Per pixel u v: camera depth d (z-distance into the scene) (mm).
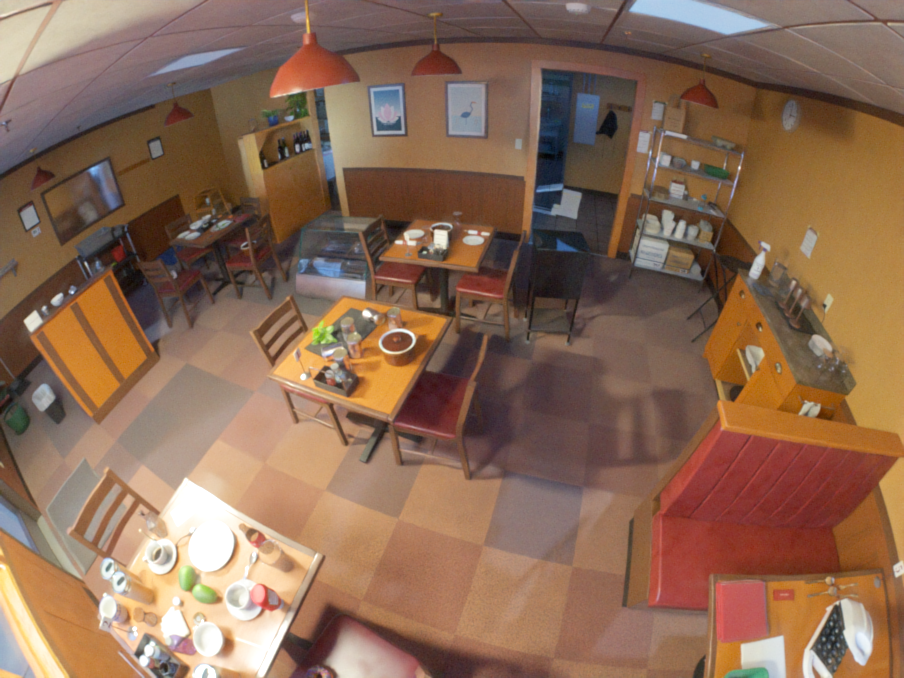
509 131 3651
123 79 1339
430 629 1432
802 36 650
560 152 8306
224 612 867
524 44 2985
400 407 1579
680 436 2214
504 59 3150
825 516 1074
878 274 1085
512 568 1666
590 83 4827
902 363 873
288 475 2091
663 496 1432
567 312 3325
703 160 3070
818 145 1555
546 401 2530
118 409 2418
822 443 914
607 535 1757
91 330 2141
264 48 2153
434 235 2757
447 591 1584
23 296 2534
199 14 838
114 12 474
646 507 1591
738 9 706
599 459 2143
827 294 1573
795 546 1112
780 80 1702
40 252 2682
